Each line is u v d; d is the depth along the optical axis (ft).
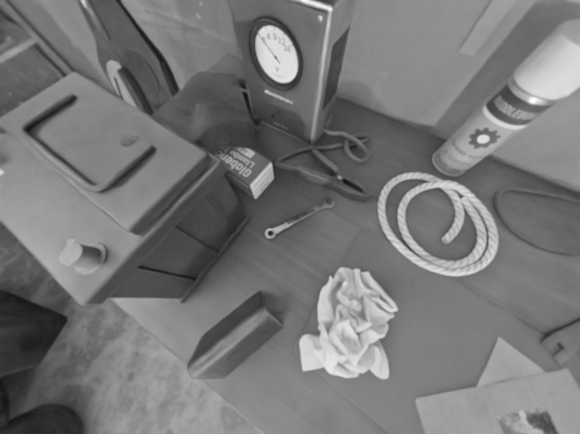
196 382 3.201
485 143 1.063
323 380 0.928
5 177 0.713
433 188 1.292
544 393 0.878
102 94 0.789
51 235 0.626
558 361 0.903
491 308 1.015
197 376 0.753
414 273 1.087
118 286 0.624
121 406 3.107
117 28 2.369
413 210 1.237
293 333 1.002
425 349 0.956
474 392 0.885
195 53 2.146
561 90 0.786
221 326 0.910
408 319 1.005
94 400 3.143
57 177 0.708
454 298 1.036
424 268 1.096
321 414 0.882
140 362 3.319
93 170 0.652
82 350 3.402
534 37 0.903
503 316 1.001
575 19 0.816
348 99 1.618
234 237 1.174
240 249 1.169
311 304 1.050
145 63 2.525
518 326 0.983
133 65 2.689
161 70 2.484
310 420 0.875
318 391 0.913
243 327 0.795
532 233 1.166
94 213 0.652
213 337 0.845
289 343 0.986
